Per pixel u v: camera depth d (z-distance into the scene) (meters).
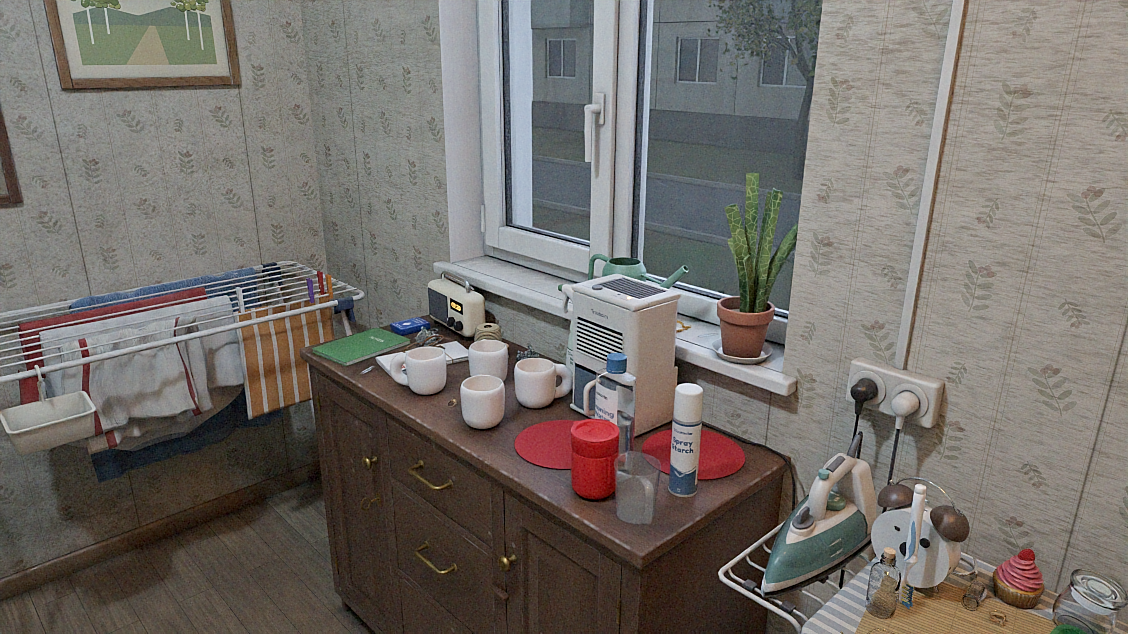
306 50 2.573
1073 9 1.012
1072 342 1.102
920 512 1.033
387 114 2.296
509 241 2.163
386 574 1.970
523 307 2.023
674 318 1.533
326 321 2.372
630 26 1.706
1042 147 1.074
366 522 1.992
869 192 1.270
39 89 2.103
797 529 1.146
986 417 1.214
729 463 1.456
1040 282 1.114
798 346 1.436
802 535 1.146
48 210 2.187
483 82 2.088
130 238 2.352
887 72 1.205
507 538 1.502
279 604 2.331
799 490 1.509
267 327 2.250
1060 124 1.052
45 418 1.833
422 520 1.752
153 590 2.388
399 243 2.414
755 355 1.522
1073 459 1.135
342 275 2.756
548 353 1.990
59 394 1.987
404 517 1.817
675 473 1.343
